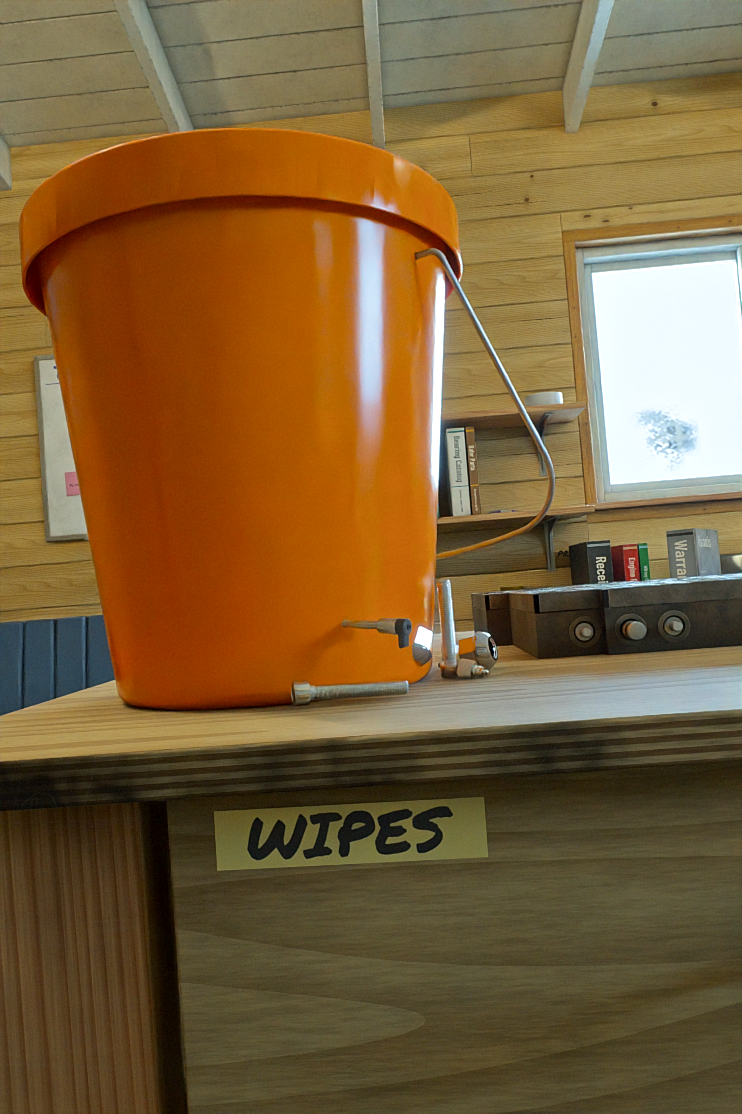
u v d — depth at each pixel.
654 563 2.633
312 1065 0.342
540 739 0.317
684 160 2.669
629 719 0.316
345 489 0.429
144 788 0.323
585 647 0.568
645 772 0.340
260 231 0.408
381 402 0.440
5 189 2.766
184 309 0.410
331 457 0.425
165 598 0.430
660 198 2.668
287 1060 0.343
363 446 0.434
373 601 0.442
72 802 0.324
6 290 2.760
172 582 0.427
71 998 0.352
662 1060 0.336
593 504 2.603
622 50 2.546
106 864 0.353
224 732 0.355
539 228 2.684
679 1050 0.336
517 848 0.341
